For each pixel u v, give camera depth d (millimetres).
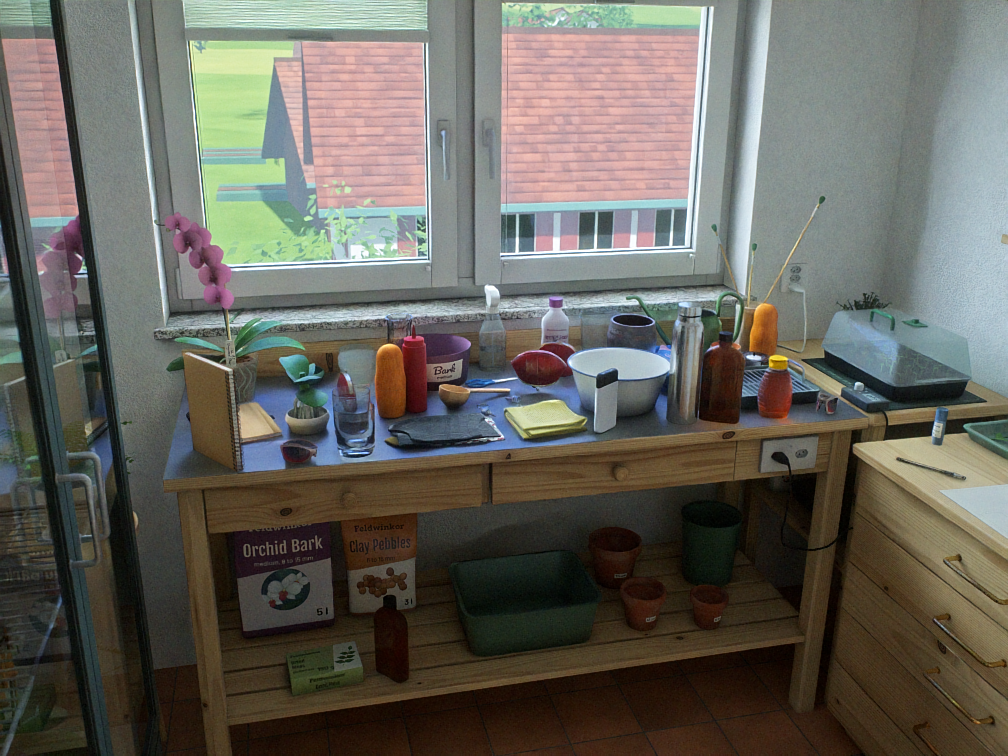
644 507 2916
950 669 1953
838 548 2543
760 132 2611
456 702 2578
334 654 2305
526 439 2104
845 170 2709
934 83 2573
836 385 2459
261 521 2008
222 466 1956
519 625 2353
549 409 2219
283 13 2331
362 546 2488
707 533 2618
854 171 2716
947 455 2139
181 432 2125
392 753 2390
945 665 1967
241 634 2457
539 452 2072
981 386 2461
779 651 2808
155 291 2369
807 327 2846
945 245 2575
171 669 2703
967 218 2486
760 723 2507
